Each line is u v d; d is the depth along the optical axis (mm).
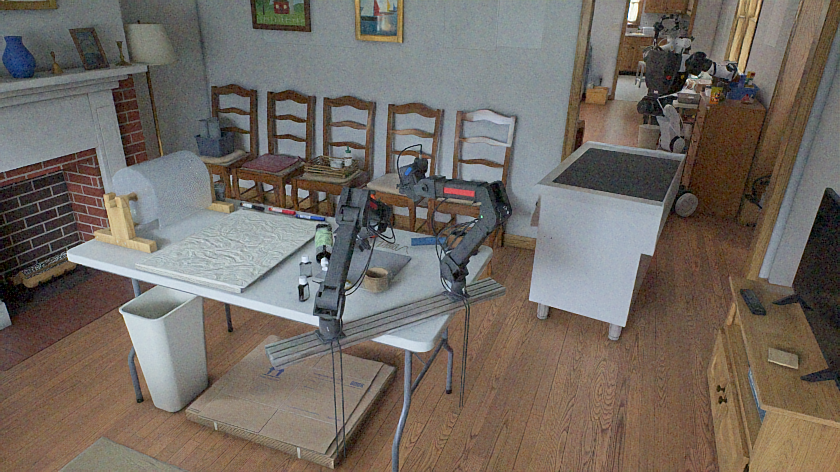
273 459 2154
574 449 2240
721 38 8017
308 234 2266
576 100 3478
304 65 4121
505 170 3725
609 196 2736
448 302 1781
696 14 8867
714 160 4535
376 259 2111
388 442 2250
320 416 2285
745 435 1906
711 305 3321
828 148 2825
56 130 3009
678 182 3408
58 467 2093
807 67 3025
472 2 3503
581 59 3377
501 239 3972
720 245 4134
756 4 6098
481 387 2578
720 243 4168
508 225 3991
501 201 1621
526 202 3873
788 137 3138
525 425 2358
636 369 2732
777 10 4634
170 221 2412
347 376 2525
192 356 2378
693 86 6720
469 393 2538
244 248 2129
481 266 2091
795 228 3108
